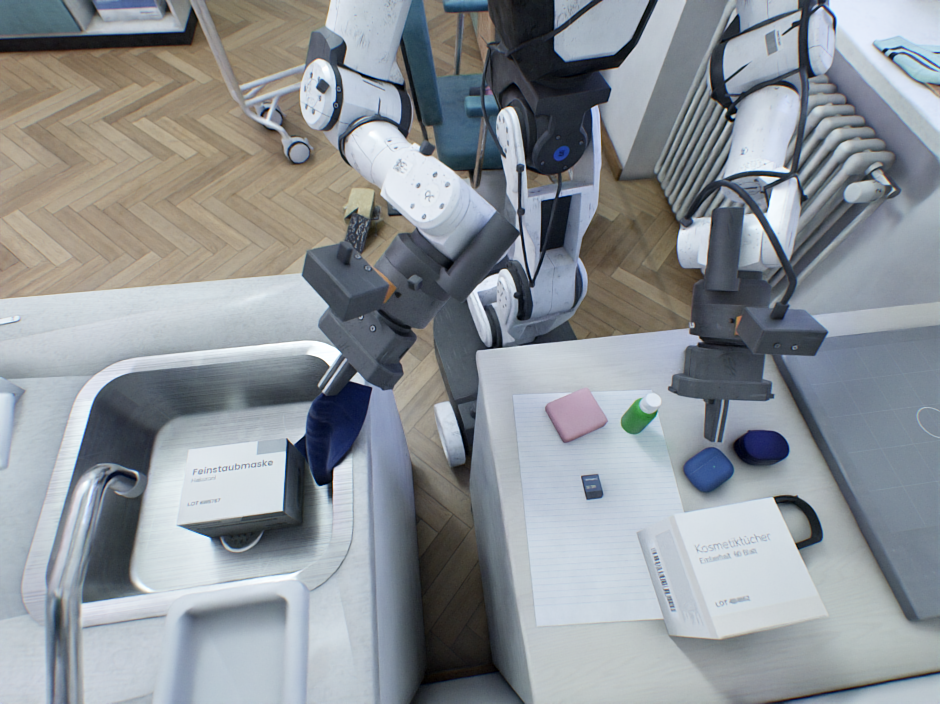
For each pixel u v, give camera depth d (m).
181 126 2.282
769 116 0.592
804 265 1.434
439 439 1.550
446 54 2.660
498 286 1.100
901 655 0.545
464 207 0.458
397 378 0.543
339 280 0.407
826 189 1.165
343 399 0.591
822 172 1.172
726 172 0.613
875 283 1.008
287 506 0.620
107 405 0.645
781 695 0.522
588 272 1.916
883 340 0.733
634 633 0.547
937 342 0.734
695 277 1.921
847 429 0.657
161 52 2.581
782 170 0.558
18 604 0.508
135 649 0.491
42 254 1.873
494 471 0.652
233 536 0.668
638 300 1.854
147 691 0.474
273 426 0.750
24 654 0.486
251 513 0.597
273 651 0.316
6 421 0.305
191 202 2.037
